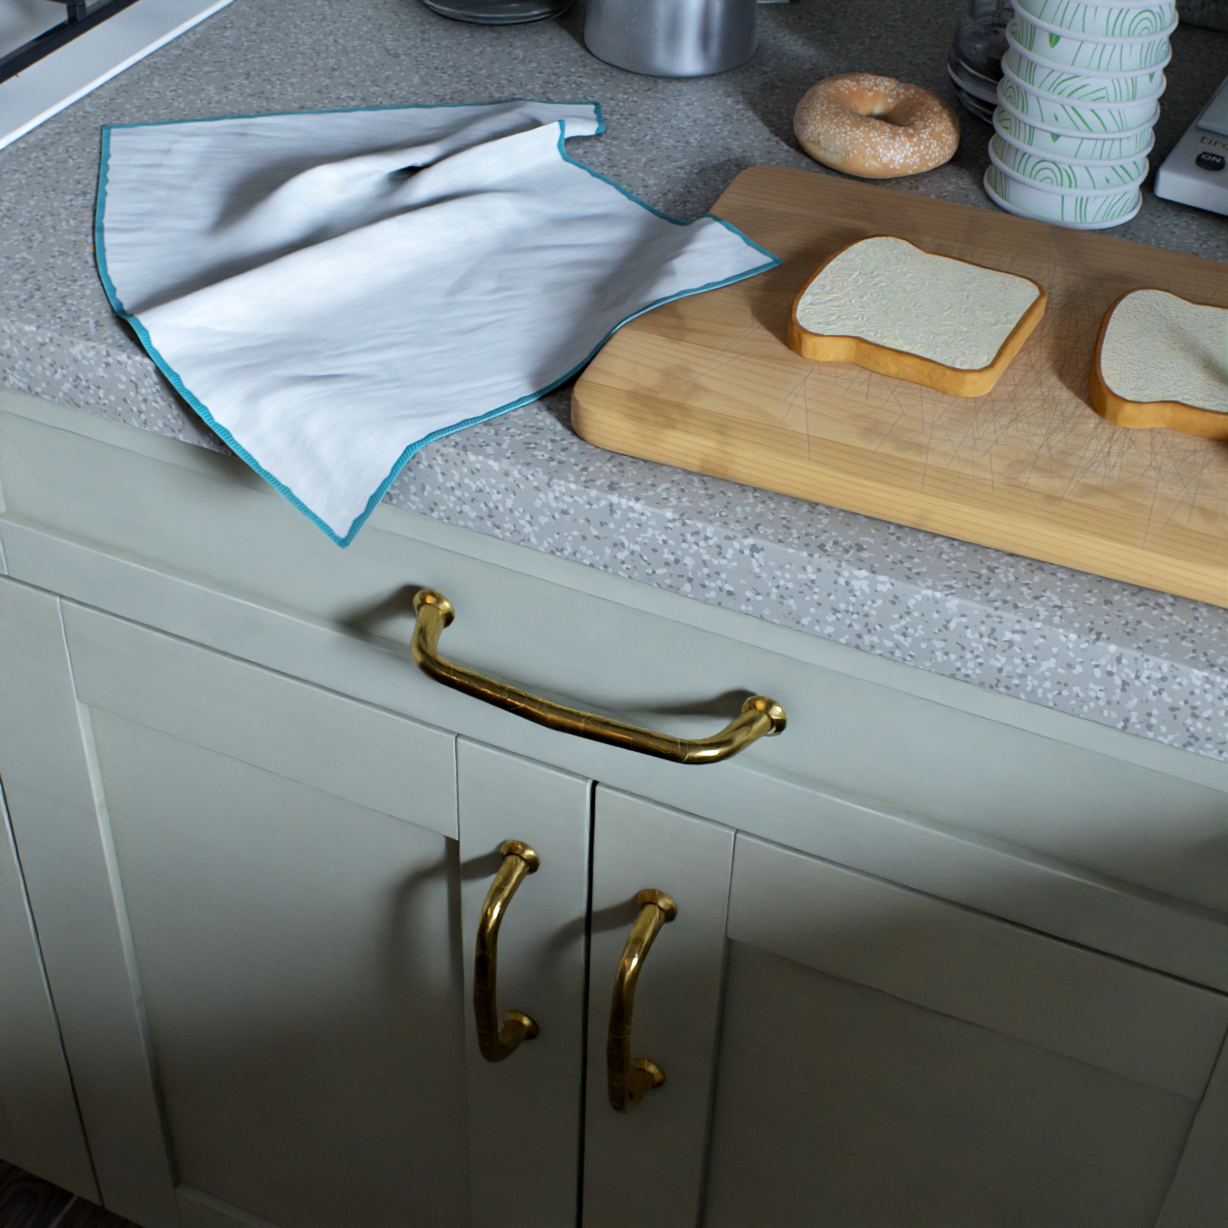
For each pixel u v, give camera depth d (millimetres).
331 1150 1251
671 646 880
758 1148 1062
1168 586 755
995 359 827
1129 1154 945
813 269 903
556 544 821
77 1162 1398
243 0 1165
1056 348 858
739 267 899
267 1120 1263
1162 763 794
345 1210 1288
